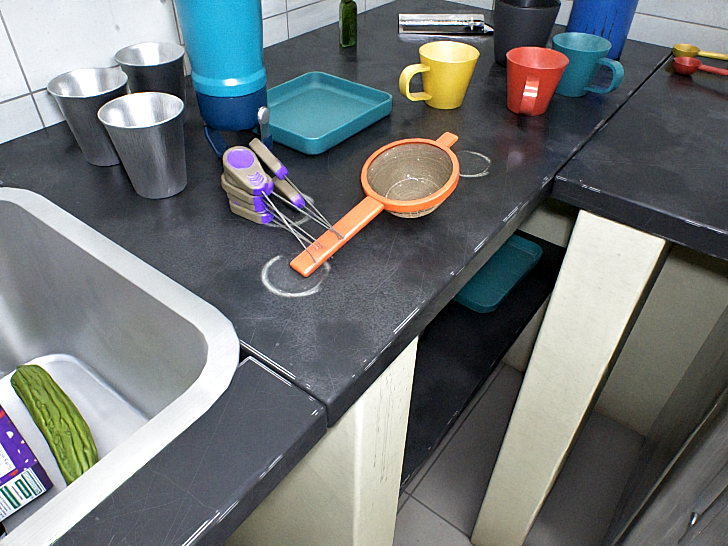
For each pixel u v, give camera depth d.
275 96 0.666
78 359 0.611
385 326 0.392
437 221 0.492
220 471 0.305
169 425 0.325
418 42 0.861
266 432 0.325
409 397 0.542
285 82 0.672
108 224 0.479
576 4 0.795
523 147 0.602
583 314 0.654
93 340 0.552
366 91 0.670
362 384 0.372
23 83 0.580
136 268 0.432
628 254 0.579
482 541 1.083
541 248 1.129
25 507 0.486
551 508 1.176
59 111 0.622
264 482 0.312
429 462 1.253
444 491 1.201
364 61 0.793
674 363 1.164
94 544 0.274
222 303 0.407
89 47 0.620
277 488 0.676
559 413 0.765
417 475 1.228
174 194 0.516
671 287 1.080
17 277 0.554
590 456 1.272
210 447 0.317
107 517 0.285
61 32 0.590
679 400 1.013
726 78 0.769
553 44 0.688
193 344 0.405
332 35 0.878
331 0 0.903
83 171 0.546
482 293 1.057
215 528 0.287
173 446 0.317
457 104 0.672
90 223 0.480
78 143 0.544
